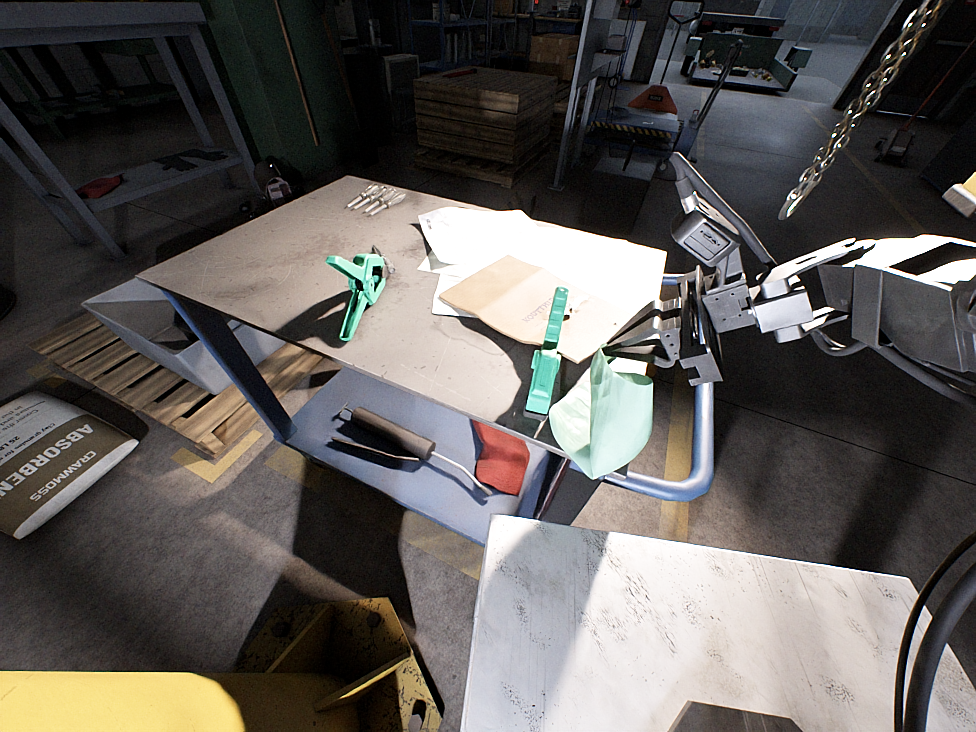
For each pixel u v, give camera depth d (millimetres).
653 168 2463
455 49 4545
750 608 356
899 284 217
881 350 248
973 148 3280
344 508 1146
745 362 1705
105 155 3198
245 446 1279
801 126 5334
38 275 1923
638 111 4583
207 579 993
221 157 2433
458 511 952
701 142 4415
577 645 330
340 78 2973
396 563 1044
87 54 3867
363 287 568
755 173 3682
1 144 1760
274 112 2572
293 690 566
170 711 318
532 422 460
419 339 558
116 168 3000
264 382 919
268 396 947
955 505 1247
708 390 536
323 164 3111
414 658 879
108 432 1195
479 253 742
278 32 2412
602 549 389
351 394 1205
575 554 384
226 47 2342
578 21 6828
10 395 1382
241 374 847
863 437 1433
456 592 1001
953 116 6113
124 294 1326
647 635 338
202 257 690
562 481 513
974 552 1138
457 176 3206
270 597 972
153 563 1014
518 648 327
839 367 1711
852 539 1151
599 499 1206
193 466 1218
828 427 1459
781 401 1545
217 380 1246
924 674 173
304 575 1012
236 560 1029
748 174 3648
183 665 867
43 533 1053
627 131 3441
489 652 324
